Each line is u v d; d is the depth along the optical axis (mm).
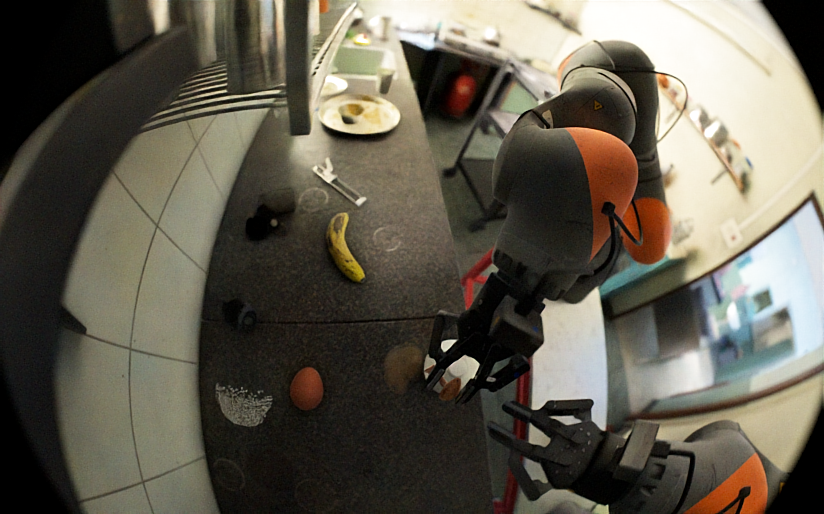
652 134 309
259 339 405
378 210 603
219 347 372
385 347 464
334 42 258
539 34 1649
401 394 430
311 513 271
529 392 591
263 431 329
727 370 1738
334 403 392
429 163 727
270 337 414
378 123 765
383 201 619
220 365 357
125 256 177
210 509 183
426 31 1611
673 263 1071
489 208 1528
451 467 377
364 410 400
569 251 201
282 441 331
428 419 417
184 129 278
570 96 231
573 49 1595
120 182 152
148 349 207
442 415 426
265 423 337
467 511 330
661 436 821
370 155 685
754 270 1313
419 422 411
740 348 2012
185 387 281
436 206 653
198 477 207
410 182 671
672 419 869
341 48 1107
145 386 178
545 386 595
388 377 439
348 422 382
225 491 235
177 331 295
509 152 217
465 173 1698
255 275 457
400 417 408
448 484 358
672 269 1109
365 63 1234
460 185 1905
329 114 738
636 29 837
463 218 1753
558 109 241
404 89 935
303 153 633
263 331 414
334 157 651
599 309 774
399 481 346
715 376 1954
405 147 737
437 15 1541
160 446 157
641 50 206
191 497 158
